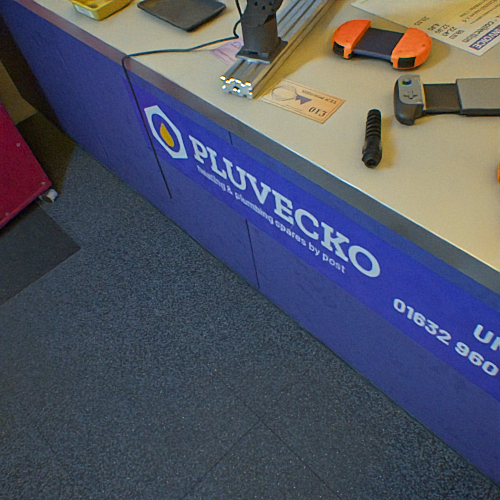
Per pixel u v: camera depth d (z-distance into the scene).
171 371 1.567
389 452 1.352
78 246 1.933
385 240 0.889
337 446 1.376
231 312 1.676
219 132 1.103
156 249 1.882
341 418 1.422
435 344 0.989
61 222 2.023
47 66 1.769
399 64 0.813
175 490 1.351
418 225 0.630
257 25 0.779
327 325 1.354
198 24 0.985
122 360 1.610
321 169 0.712
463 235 0.612
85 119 1.839
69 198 2.106
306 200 1.007
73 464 1.423
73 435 1.475
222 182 1.266
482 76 0.800
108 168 2.172
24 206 2.003
